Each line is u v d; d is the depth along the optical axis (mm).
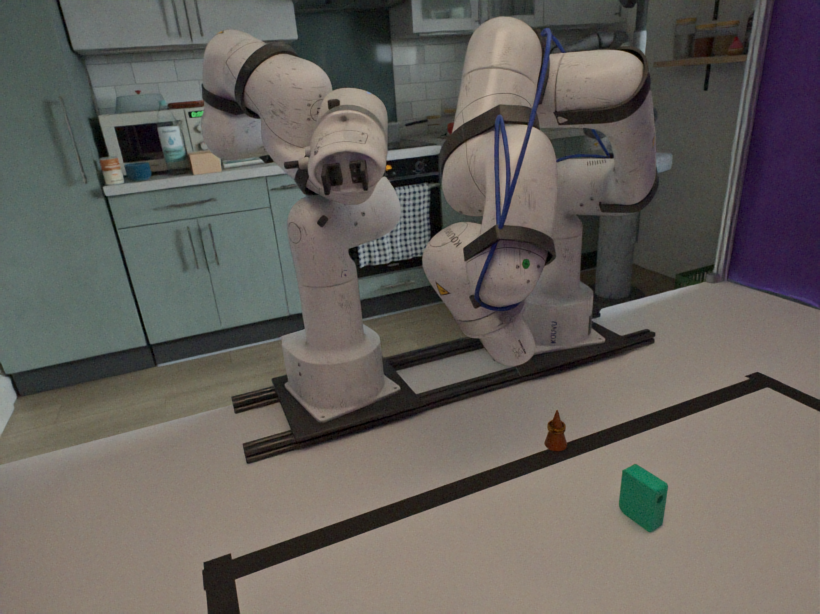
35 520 630
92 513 634
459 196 555
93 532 605
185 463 708
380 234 745
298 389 770
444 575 518
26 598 530
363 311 3085
